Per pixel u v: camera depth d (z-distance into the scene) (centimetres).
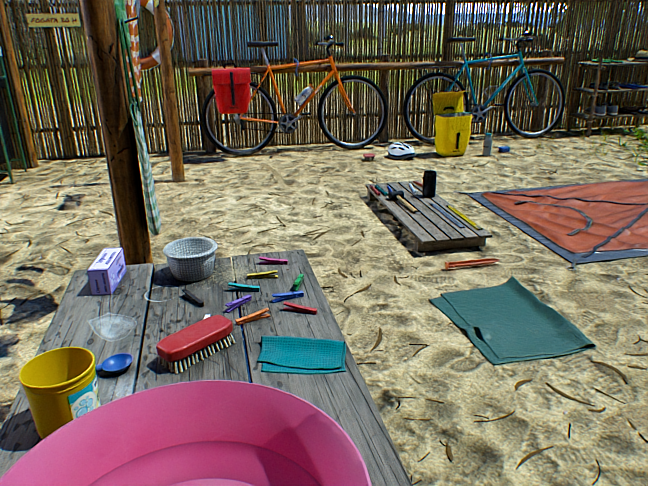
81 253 304.2
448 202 380.6
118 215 158.8
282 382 97.6
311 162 486.3
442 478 154.3
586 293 254.5
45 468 64.5
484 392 189.7
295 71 498.0
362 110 554.3
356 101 548.9
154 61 486.5
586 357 207.4
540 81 571.6
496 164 472.8
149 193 146.2
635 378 195.5
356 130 560.1
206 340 103.6
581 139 561.1
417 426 173.9
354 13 517.4
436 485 152.0
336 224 342.3
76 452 68.0
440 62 532.5
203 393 75.2
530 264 285.6
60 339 111.4
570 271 276.5
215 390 75.1
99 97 146.2
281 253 150.4
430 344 216.8
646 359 206.2
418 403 183.7
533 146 535.0
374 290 260.2
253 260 146.3
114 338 111.6
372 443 83.4
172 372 100.7
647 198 374.5
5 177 451.8
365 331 226.6
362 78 513.5
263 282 134.2
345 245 311.0
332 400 92.9
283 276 137.1
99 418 70.1
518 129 560.8
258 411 74.4
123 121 149.2
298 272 139.2
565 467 157.6
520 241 313.4
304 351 105.7
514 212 352.7
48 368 88.3
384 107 525.4
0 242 321.5
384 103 524.0
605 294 253.4
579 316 235.6
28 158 475.0
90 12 137.9
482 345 215.2
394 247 307.2
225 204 380.9
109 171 154.3
